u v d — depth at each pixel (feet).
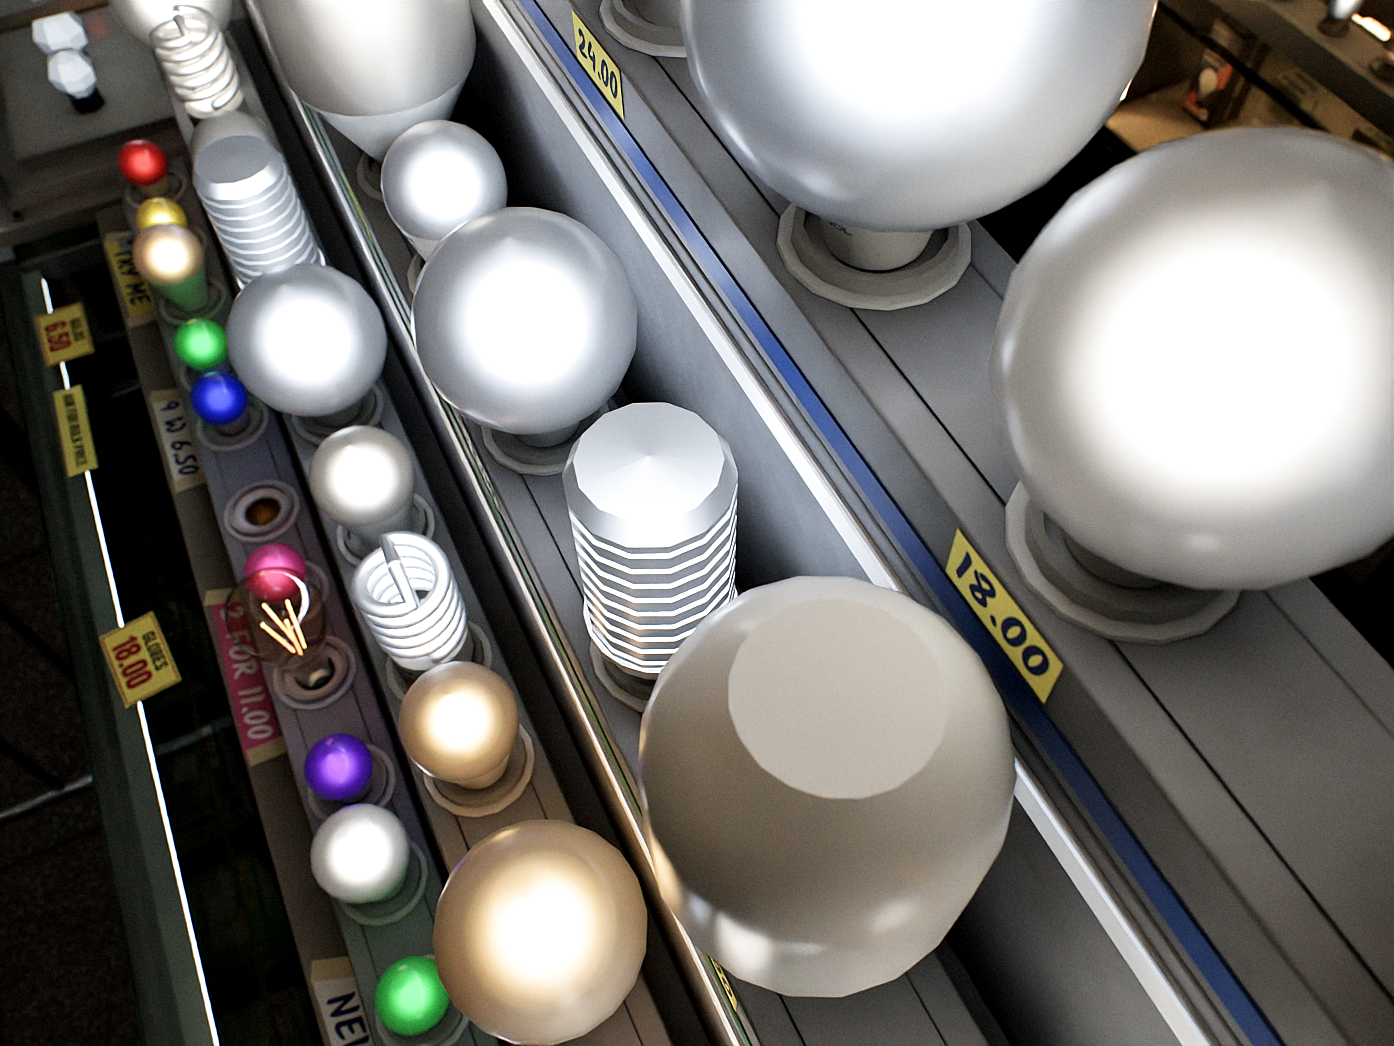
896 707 0.862
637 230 1.495
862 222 0.952
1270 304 0.621
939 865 0.846
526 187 2.078
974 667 0.915
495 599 2.355
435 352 1.446
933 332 1.088
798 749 0.844
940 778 0.837
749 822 0.837
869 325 1.095
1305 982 0.758
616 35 1.360
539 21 1.567
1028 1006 1.272
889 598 0.931
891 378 1.057
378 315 2.268
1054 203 6.347
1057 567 0.913
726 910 0.889
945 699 0.860
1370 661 0.886
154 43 2.680
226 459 3.090
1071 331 0.691
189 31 2.792
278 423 3.164
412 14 1.683
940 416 1.031
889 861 0.829
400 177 1.680
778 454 1.340
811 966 0.931
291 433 2.423
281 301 2.125
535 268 1.401
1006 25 0.773
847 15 0.781
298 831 2.658
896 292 1.109
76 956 5.580
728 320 1.322
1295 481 0.642
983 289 1.119
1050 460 0.730
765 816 0.832
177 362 3.292
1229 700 0.870
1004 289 1.118
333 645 2.739
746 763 0.840
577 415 1.519
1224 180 0.657
